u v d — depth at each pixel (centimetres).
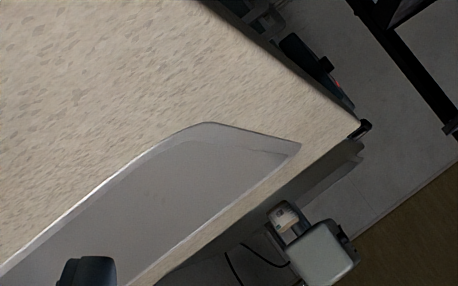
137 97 37.9
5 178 35.5
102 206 94.4
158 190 93.3
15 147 33.1
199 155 92.6
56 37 26.9
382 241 305.7
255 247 285.4
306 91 63.7
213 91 45.8
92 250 94.5
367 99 309.1
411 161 304.6
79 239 94.8
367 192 307.1
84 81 31.9
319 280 208.9
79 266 17.6
